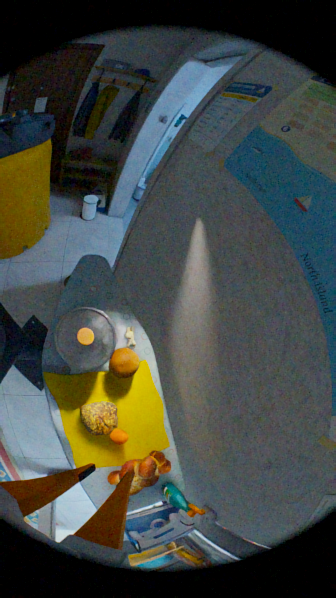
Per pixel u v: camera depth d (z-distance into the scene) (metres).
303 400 0.133
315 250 0.134
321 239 0.123
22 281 1.007
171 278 0.465
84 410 0.301
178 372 0.437
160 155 1.607
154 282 0.567
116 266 1.122
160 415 0.409
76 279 0.459
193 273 0.376
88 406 0.313
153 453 0.308
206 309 0.339
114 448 0.299
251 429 0.201
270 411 0.179
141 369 0.449
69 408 0.303
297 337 0.163
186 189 0.377
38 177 0.678
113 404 0.352
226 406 0.269
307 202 0.127
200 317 0.357
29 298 1.003
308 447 0.087
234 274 0.270
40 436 0.606
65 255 1.303
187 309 0.400
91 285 0.478
